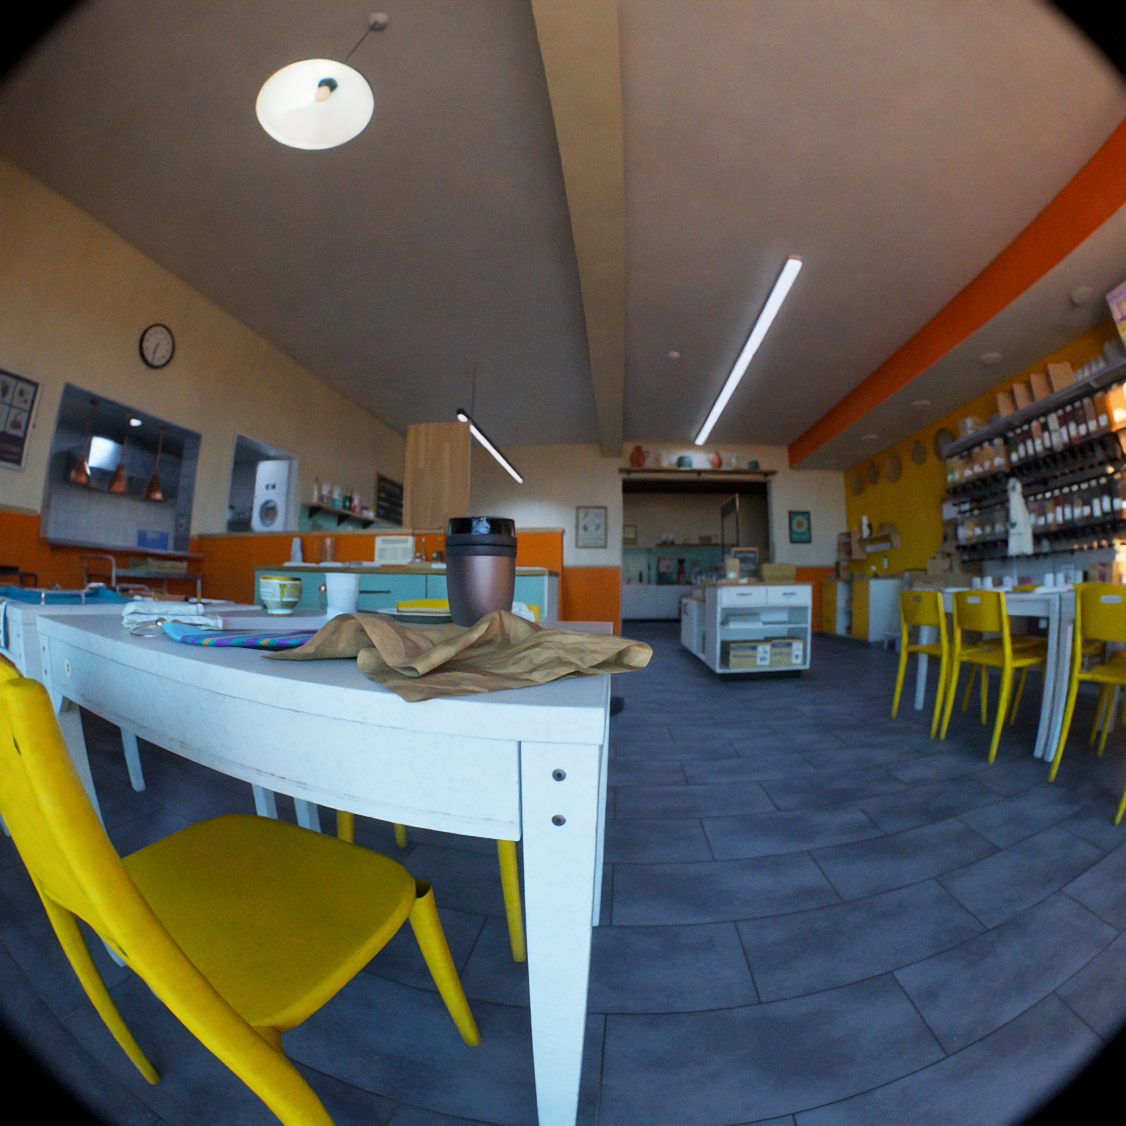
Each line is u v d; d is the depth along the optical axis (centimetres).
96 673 34.0
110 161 99.1
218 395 307.8
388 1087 33.7
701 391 516.0
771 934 75.8
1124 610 72.1
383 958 68.8
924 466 452.8
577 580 723.9
